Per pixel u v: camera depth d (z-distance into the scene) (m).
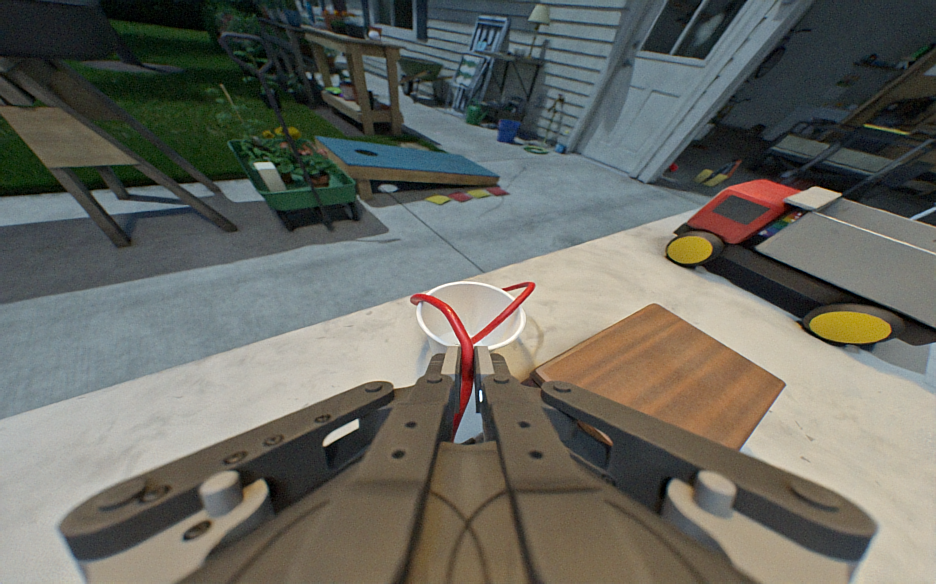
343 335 0.233
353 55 2.121
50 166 0.883
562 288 0.318
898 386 0.273
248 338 0.945
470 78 3.489
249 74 3.773
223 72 3.860
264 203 1.587
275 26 3.007
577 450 0.075
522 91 3.338
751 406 0.156
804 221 0.278
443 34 3.840
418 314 0.159
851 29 5.103
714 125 6.524
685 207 2.436
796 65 5.749
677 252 0.379
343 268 1.268
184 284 1.080
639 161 2.720
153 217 1.361
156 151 1.779
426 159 1.985
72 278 1.032
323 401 0.073
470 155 2.722
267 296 1.090
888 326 0.264
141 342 0.885
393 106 2.563
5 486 0.140
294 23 2.691
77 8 0.731
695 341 0.188
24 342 0.837
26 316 0.899
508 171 2.524
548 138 3.369
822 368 0.278
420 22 4.033
